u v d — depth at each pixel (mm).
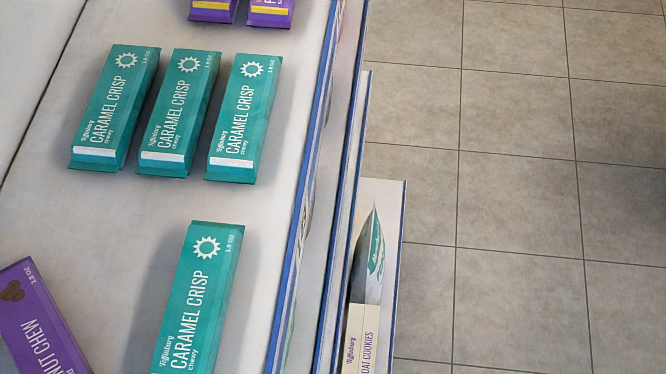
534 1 2465
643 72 2281
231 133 559
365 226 1576
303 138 583
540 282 1867
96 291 506
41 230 534
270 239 530
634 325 1799
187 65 599
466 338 1780
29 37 583
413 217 1977
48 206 546
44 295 481
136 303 501
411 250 1919
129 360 478
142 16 662
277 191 554
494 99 2217
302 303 892
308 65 628
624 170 2067
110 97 580
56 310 477
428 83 2253
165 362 456
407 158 2090
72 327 491
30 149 576
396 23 2404
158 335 488
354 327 1520
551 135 2138
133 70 596
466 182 2043
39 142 580
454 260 1903
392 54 2324
